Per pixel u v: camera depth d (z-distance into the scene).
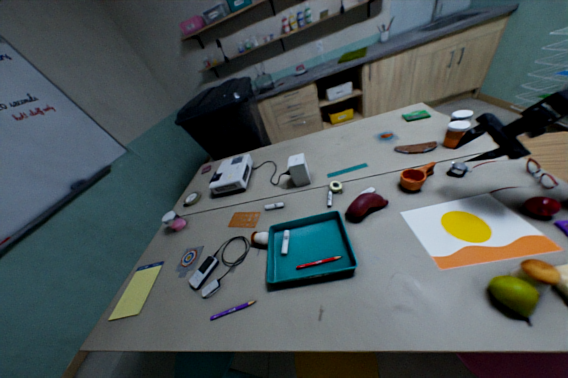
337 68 1.933
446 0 1.970
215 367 0.708
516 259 0.454
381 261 0.548
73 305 1.345
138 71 2.333
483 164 0.683
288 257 0.651
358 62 1.892
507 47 1.740
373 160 0.894
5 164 1.187
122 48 2.189
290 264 0.629
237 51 2.329
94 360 1.305
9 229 1.147
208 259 0.727
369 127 1.132
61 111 1.513
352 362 0.602
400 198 0.688
